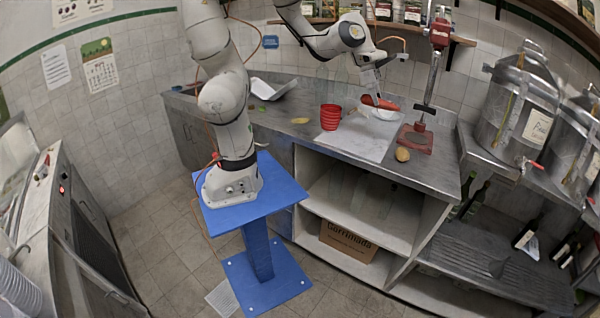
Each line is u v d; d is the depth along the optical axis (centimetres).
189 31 38.3
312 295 104.5
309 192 110.6
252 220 57.8
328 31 52.1
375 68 59.7
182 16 36.3
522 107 37.4
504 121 44.4
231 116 45.1
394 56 53.7
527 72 31.9
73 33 72.2
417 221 89.3
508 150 46.1
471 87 72.0
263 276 106.3
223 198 62.9
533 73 30.0
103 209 135.1
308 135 78.3
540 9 23.4
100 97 110.6
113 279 69.0
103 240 91.9
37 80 61.1
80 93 95.5
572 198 24.9
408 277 97.0
